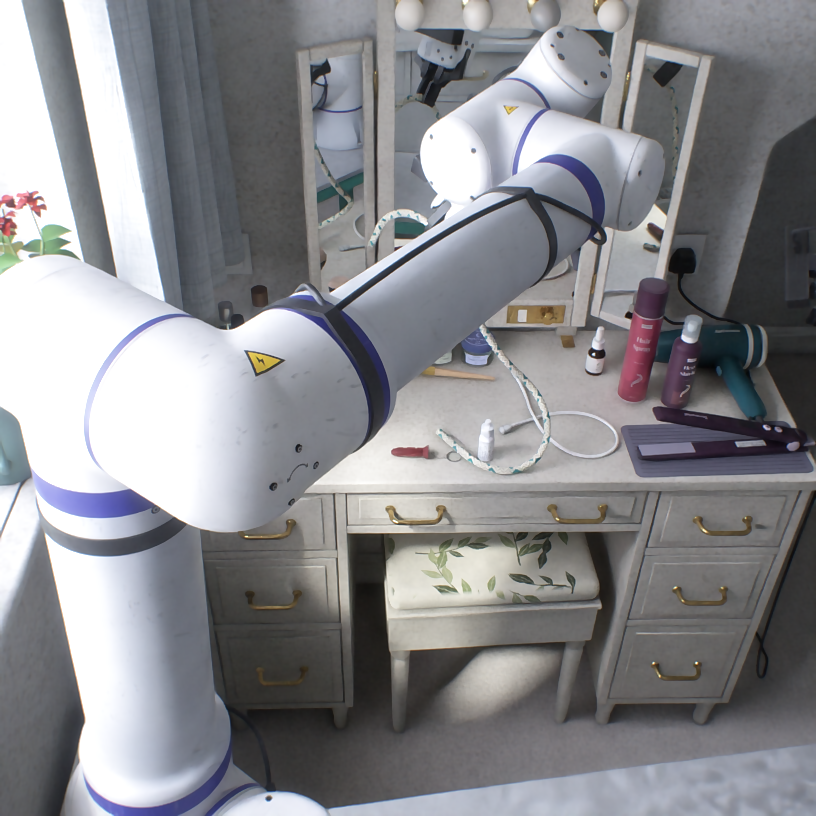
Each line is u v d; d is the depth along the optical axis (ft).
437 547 6.064
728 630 6.101
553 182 3.067
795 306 4.480
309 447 2.197
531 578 5.888
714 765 4.575
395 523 5.210
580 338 6.167
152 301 2.370
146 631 2.813
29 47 4.249
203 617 3.031
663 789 4.476
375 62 5.149
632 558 5.646
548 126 3.425
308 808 3.389
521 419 5.543
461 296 2.664
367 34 5.055
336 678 6.307
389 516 5.242
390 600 5.827
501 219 2.865
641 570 5.709
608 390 5.765
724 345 5.765
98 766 3.268
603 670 6.407
